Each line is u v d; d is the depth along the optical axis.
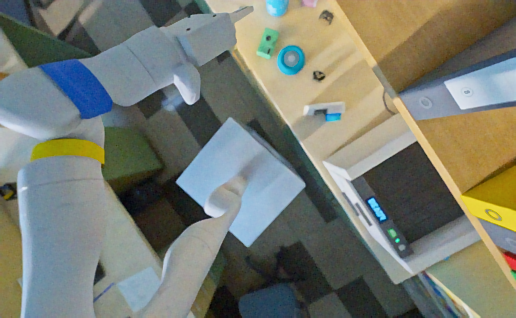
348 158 0.641
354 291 1.787
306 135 0.831
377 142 0.608
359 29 0.412
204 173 0.894
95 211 0.215
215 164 0.885
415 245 0.614
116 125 1.874
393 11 0.403
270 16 0.804
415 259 0.576
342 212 1.156
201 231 0.390
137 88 0.255
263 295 1.354
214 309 1.940
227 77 1.732
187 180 0.905
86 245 0.205
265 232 1.821
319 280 1.810
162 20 1.744
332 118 0.757
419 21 0.400
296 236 1.795
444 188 0.605
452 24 0.395
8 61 1.112
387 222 0.591
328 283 1.804
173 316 0.248
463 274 0.737
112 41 1.805
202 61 0.278
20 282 1.080
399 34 0.405
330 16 0.759
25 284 0.183
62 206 0.193
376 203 0.589
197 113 1.786
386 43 0.409
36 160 0.197
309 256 1.800
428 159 0.602
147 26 1.761
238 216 0.896
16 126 0.189
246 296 1.386
